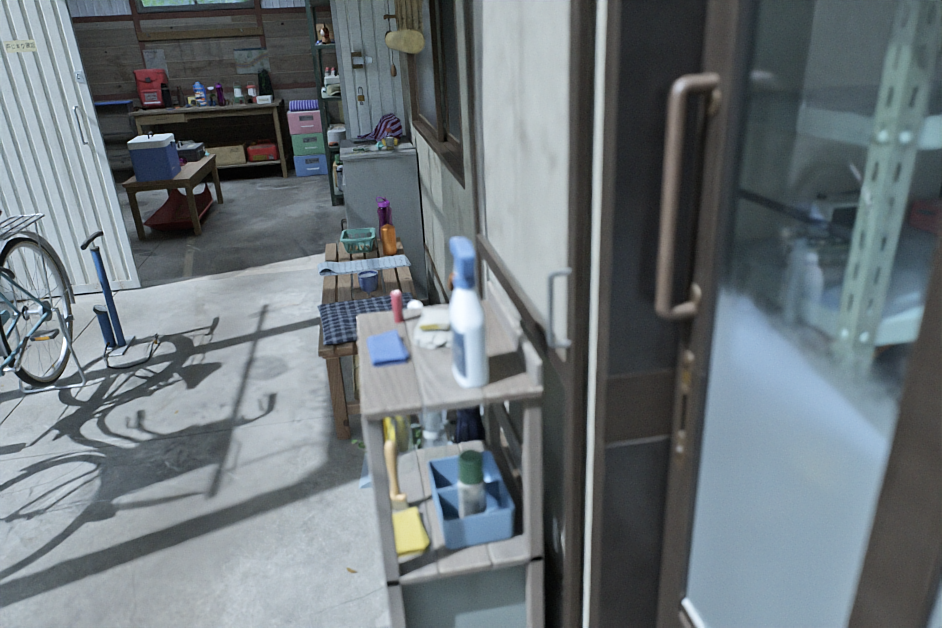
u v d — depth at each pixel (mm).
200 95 7110
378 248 3386
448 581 1274
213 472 2375
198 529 2100
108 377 3104
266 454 2463
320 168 7406
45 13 3565
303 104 7206
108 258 4115
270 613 1778
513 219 1466
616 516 1094
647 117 845
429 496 1416
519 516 1344
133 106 7328
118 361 3257
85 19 6935
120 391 2971
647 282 937
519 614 1342
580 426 1084
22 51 3612
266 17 7231
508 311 1287
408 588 1263
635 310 951
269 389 2921
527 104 1240
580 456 1107
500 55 1314
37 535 2111
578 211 940
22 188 3871
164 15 7049
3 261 2681
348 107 4073
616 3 791
